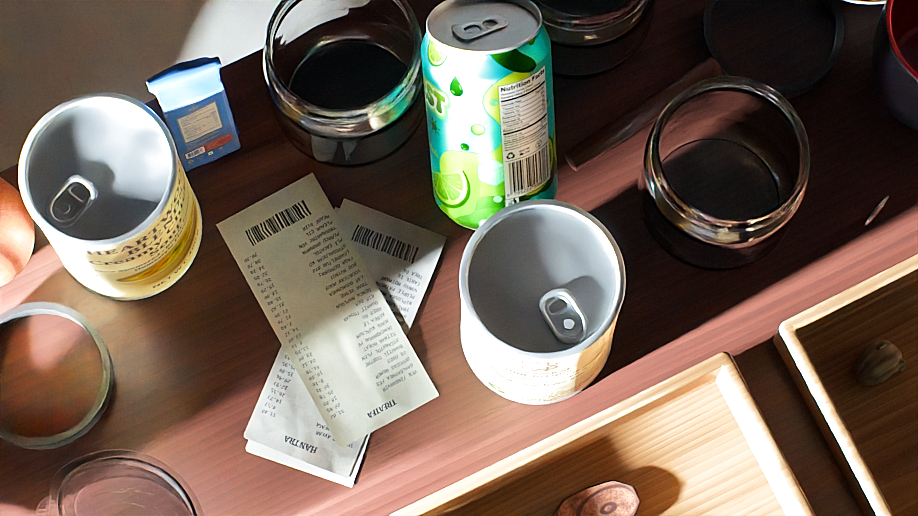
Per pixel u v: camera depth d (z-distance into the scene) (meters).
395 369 1.216
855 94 1.259
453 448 1.206
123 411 1.212
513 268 1.123
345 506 1.198
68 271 1.231
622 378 1.216
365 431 1.207
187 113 1.154
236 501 1.199
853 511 1.195
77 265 1.176
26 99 2.107
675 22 1.271
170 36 2.123
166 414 1.211
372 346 1.219
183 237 1.194
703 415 1.204
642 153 1.250
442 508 1.181
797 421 1.209
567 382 1.173
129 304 1.228
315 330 1.222
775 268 1.232
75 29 2.126
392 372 1.216
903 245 1.235
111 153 1.141
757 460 1.197
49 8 2.132
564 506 1.184
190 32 2.124
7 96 2.108
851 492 1.198
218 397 1.214
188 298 1.229
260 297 1.228
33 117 2.102
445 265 1.233
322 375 1.215
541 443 1.174
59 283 1.231
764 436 1.174
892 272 1.198
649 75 1.262
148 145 1.141
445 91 1.151
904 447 1.198
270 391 1.213
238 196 1.244
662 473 1.196
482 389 1.214
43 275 1.233
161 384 1.216
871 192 1.243
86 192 1.135
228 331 1.224
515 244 1.127
